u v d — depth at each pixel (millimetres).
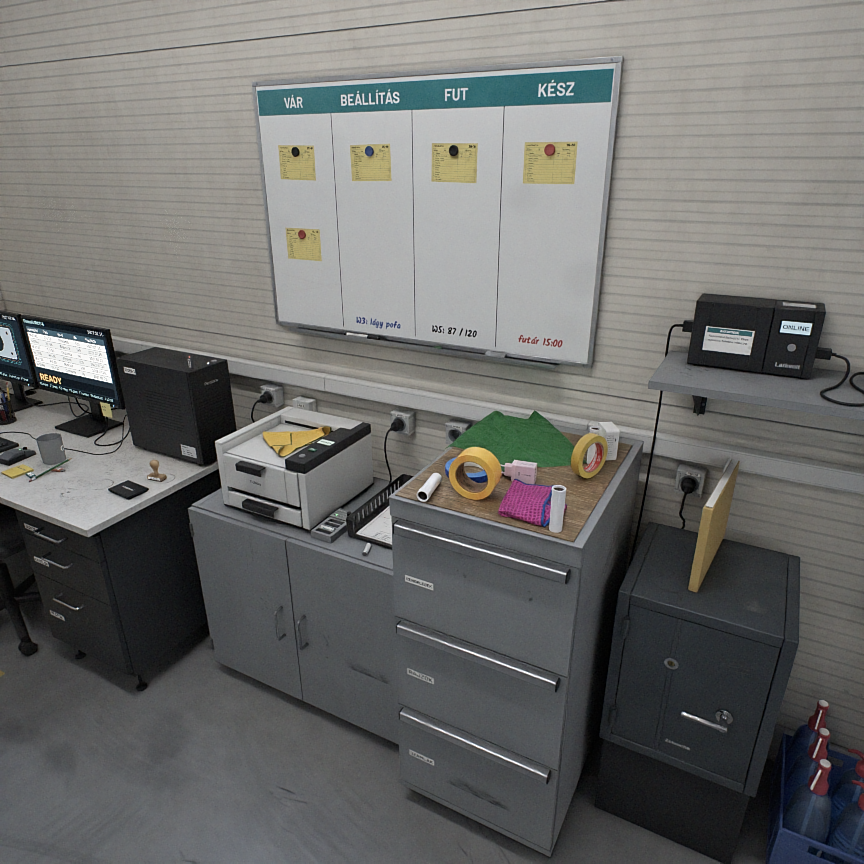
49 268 2956
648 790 1799
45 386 2750
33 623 2683
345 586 1902
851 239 1496
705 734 1623
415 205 1968
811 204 1509
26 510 2106
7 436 2635
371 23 1850
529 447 1765
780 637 1437
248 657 2282
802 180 1501
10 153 2801
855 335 1560
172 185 2426
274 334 2447
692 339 1616
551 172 1745
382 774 2023
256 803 1932
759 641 1464
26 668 2446
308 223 2177
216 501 2173
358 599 1895
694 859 1776
